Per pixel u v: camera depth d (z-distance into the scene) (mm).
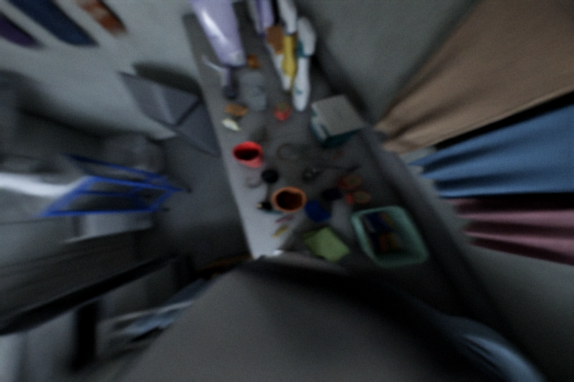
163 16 734
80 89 979
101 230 1009
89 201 1188
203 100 1281
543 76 136
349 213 451
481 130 235
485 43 159
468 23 165
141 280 884
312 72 594
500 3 143
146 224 1323
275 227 459
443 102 213
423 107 237
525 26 135
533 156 157
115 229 1088
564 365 247
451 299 380
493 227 209
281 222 461
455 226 332
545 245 174
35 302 599
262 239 453
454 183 237
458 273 355
